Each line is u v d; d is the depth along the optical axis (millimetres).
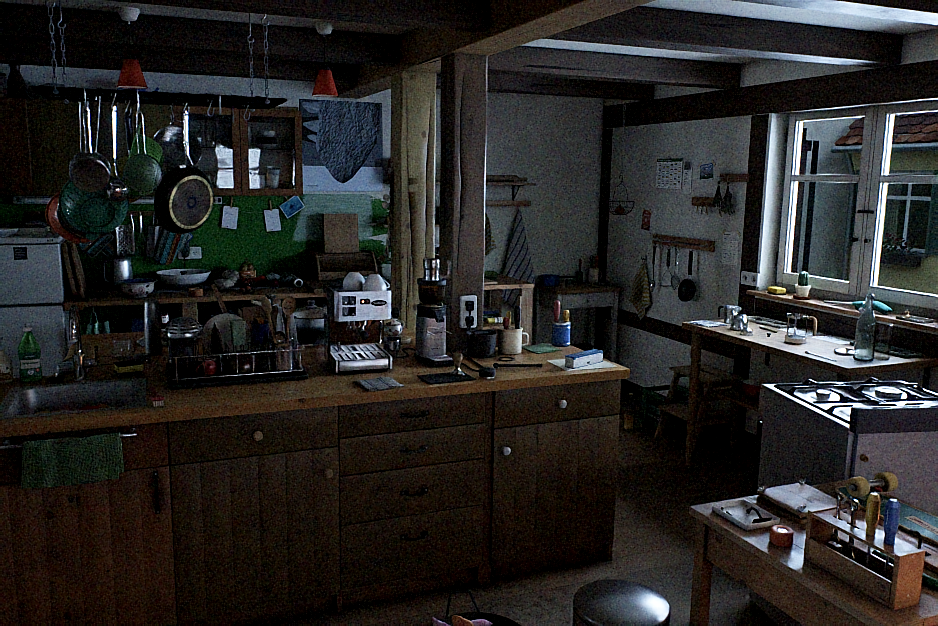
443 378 3180
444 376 3212
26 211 5014
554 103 6272
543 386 3293
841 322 4330
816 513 1986
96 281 5242
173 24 3721
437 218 5987
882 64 3934
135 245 5296
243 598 2955
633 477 4599
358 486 3056
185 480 2807
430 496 3178
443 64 3625
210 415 2774
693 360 4641
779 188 4842
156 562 2815
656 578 3439
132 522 2762
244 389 2994
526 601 3237
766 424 3104
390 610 3155
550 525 3416
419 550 3199
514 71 4400
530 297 5778
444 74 3620
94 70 5043
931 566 1958
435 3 3006
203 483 2832
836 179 4434
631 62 4657
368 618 3096
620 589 2461
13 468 2593
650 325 5979
